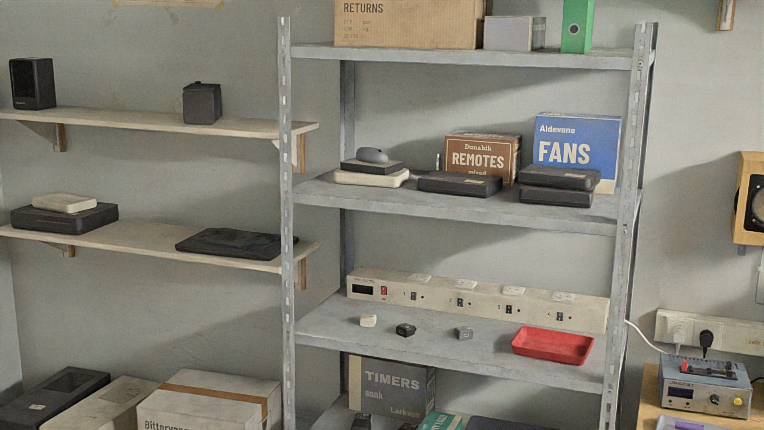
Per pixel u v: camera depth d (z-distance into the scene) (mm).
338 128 2554
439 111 2426
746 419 2045
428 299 2410
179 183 2811
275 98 2606
